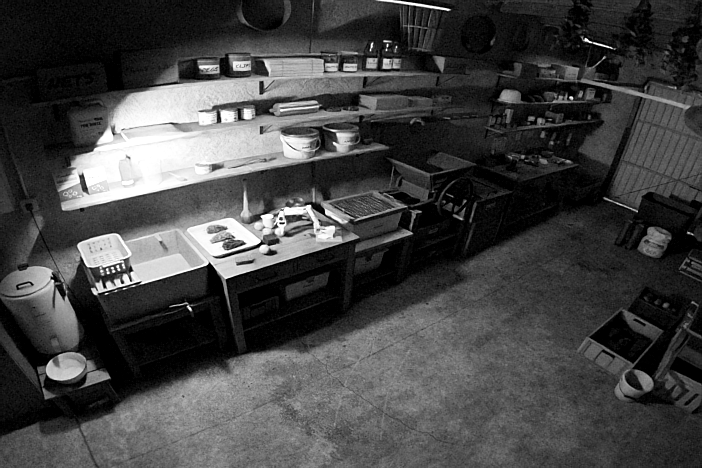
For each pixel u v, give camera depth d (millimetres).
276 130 2579
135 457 1814
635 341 2769
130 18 1681
